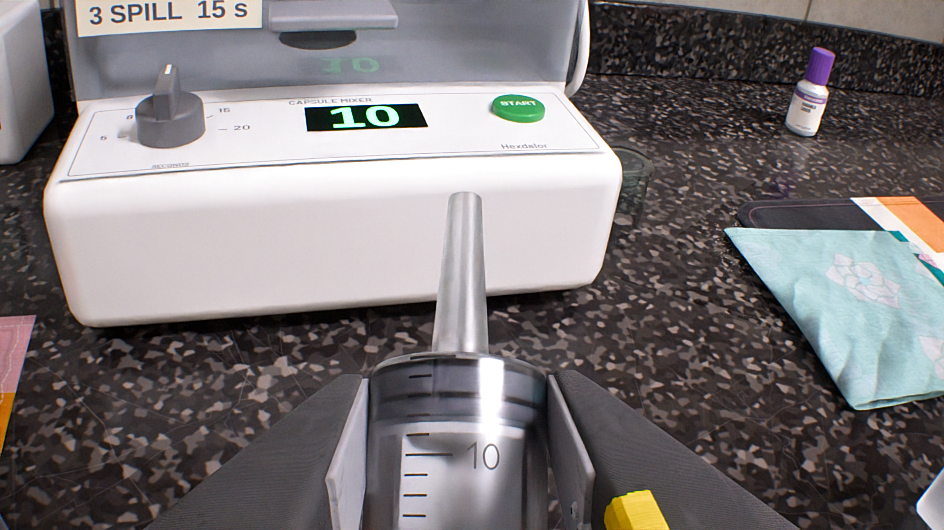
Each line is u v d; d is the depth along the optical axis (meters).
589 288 0.324
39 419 0.224
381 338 0.283
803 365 0.295
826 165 0.471
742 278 0.345
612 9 0.523
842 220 0.402
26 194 0.338
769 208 0.402
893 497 0.237
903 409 0.277
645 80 0.557
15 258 0.294
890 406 0.278
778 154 0.474
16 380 0.236
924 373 0.288
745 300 0.330
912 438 0.263
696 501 0.077
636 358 0.289
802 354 0.301
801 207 0.408
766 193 0.423
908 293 0.338
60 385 0.239
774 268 0.341
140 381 0.247
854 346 0.298
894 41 0.606
